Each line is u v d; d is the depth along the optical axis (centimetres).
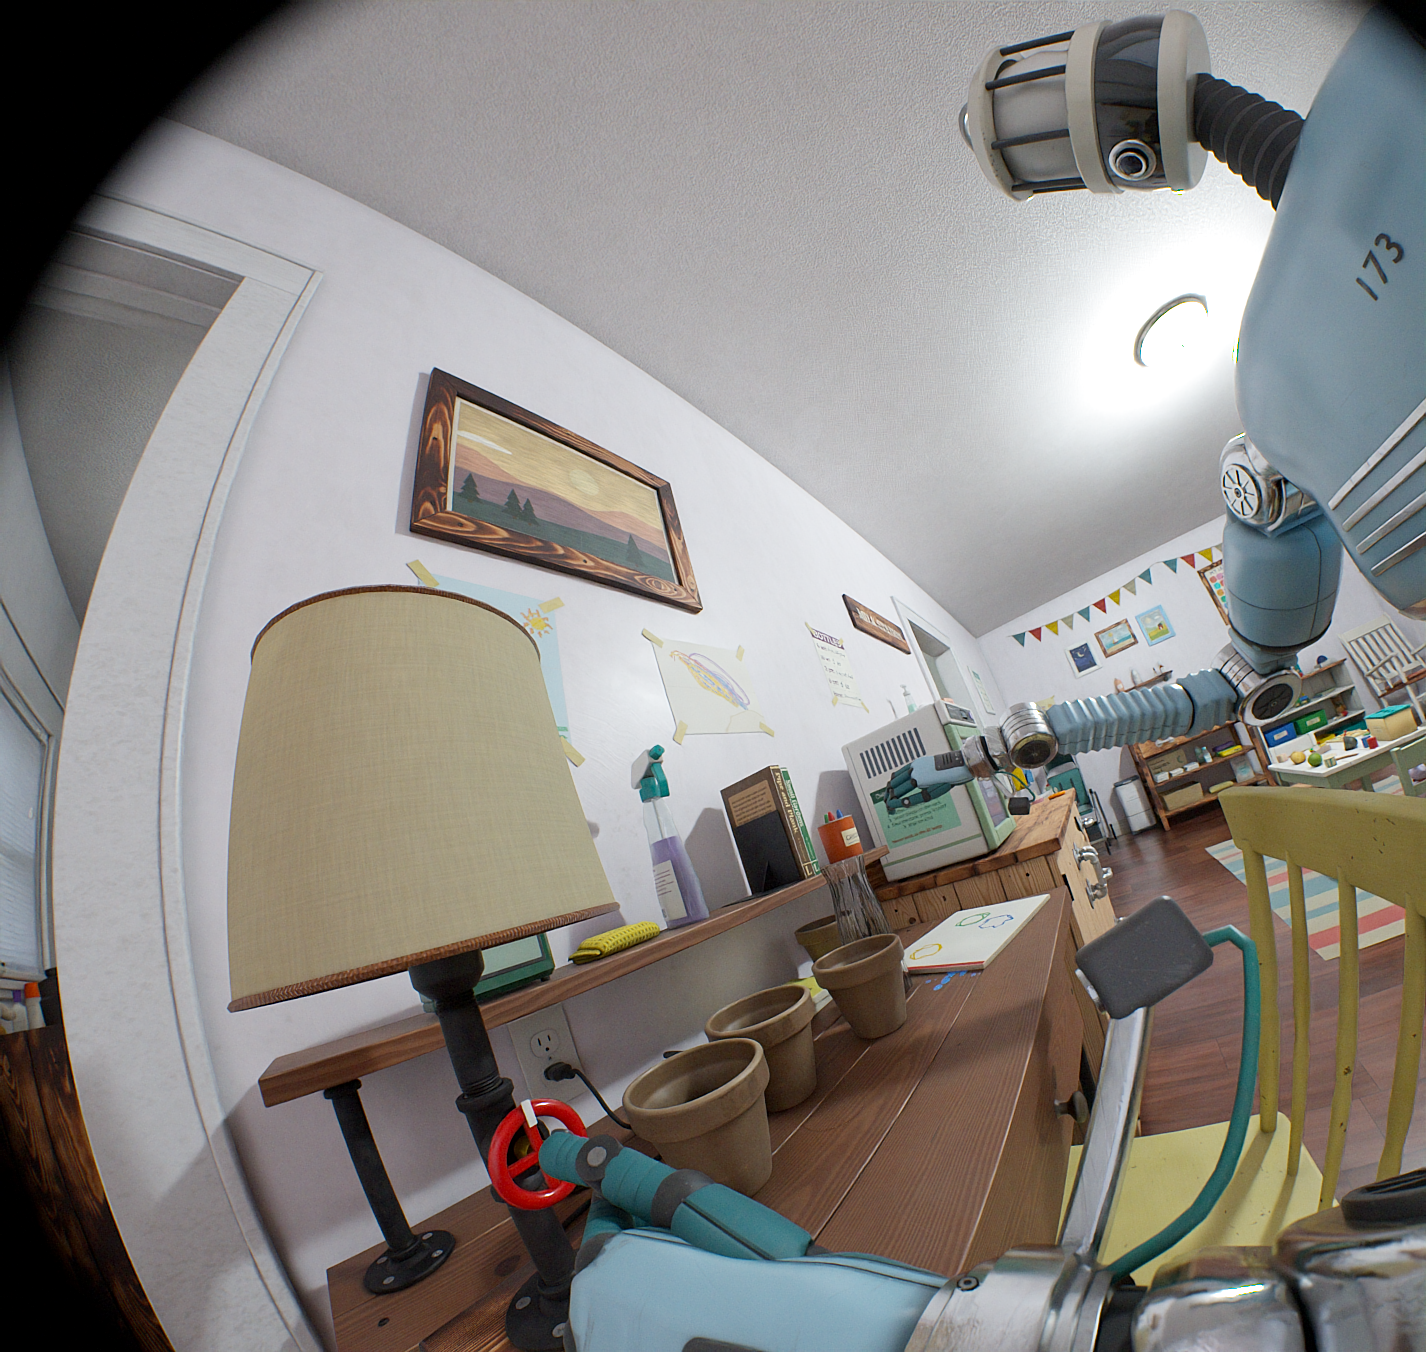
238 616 31.4
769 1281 6.4
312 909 11.3
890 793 64.5
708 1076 34.5
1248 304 19.6
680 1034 60.3
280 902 11.0
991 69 19.0
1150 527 352.9
